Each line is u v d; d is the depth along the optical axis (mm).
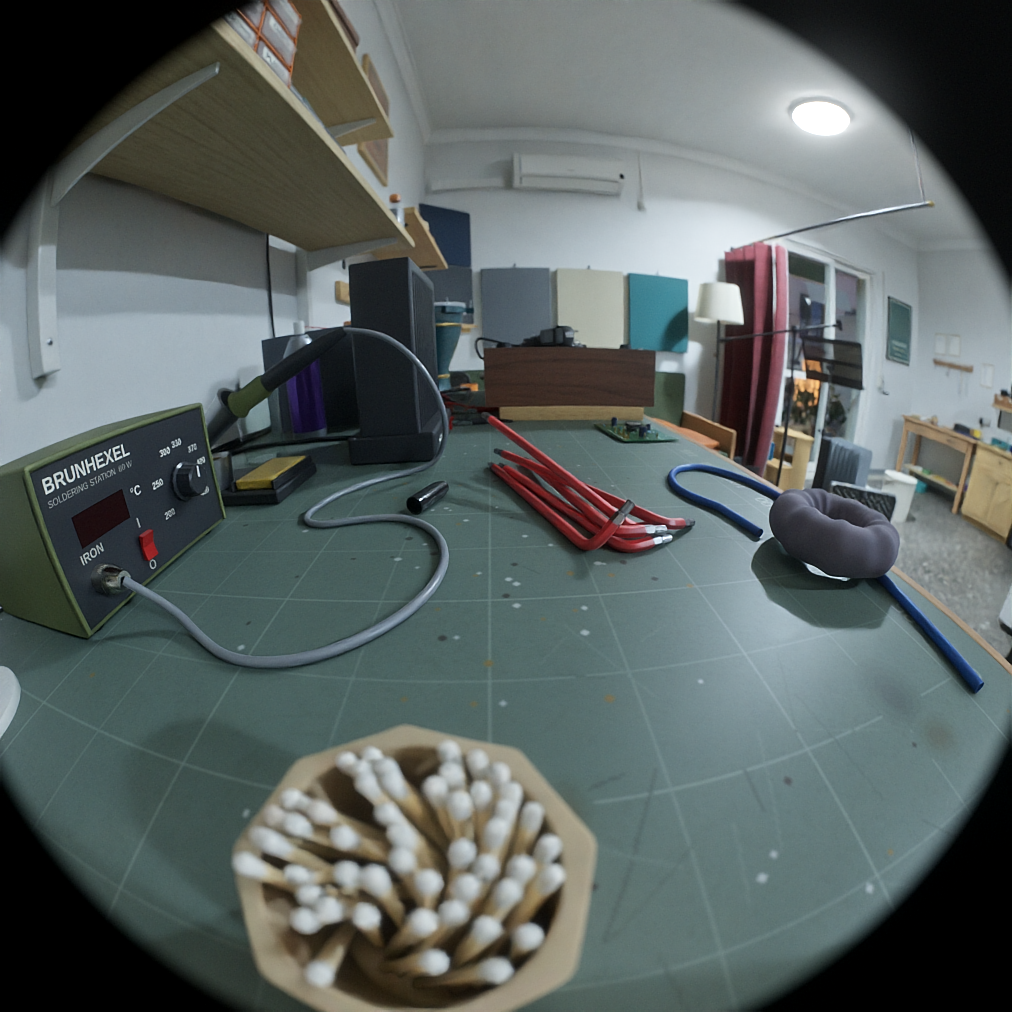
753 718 105
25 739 68
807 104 1049
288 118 238
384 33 921
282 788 51
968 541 1718
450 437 496
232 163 289
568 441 458
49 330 194
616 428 510
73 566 123
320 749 104
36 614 124
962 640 102
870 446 3122
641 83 1390
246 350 613
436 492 284
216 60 120
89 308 257
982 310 1599
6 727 66
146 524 180
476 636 157
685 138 1960
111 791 69
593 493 251
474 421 560
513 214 2452
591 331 2756
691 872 64
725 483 317
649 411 2903
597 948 50
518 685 132
